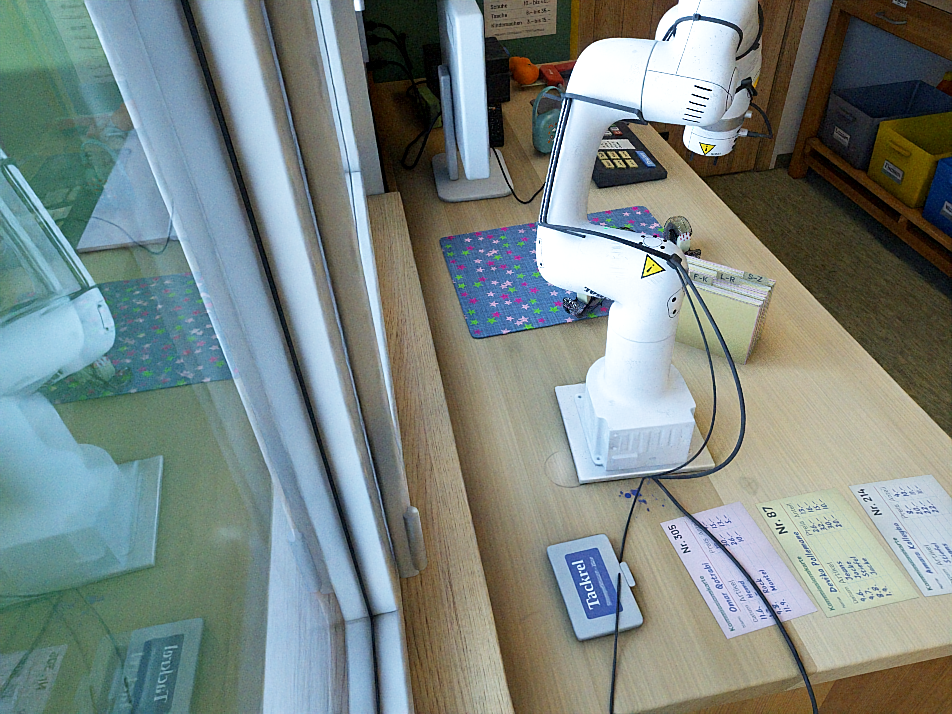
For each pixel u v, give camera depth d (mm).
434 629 670
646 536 821
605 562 782
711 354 1056
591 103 758
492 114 1731
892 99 3068
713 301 1003
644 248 729
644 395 856
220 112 324
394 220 1262
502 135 1638
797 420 947
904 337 2422
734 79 719
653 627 737
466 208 1428
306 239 380
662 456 877
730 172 3363
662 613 748
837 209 3078
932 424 931
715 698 692
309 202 432
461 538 746
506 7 1981
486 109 1231
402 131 1733
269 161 348
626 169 1461
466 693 624
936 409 2165
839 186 3019
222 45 311
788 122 3250
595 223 1353
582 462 897
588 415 904
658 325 784
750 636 726
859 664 706
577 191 785
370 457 587
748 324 991
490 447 936
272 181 355
